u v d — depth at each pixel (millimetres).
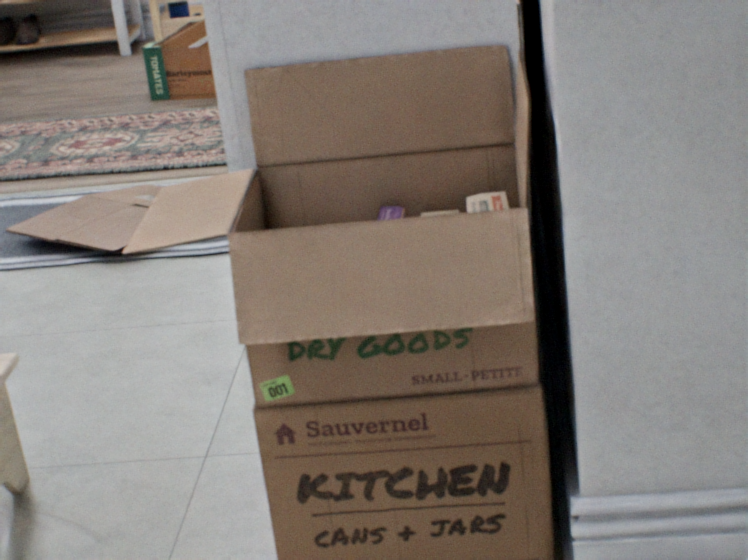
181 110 4801
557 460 2282
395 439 1954
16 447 2427
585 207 1795
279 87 2089
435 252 1828
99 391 2795
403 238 1831
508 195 2124
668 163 1766
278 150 2118
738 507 1941
